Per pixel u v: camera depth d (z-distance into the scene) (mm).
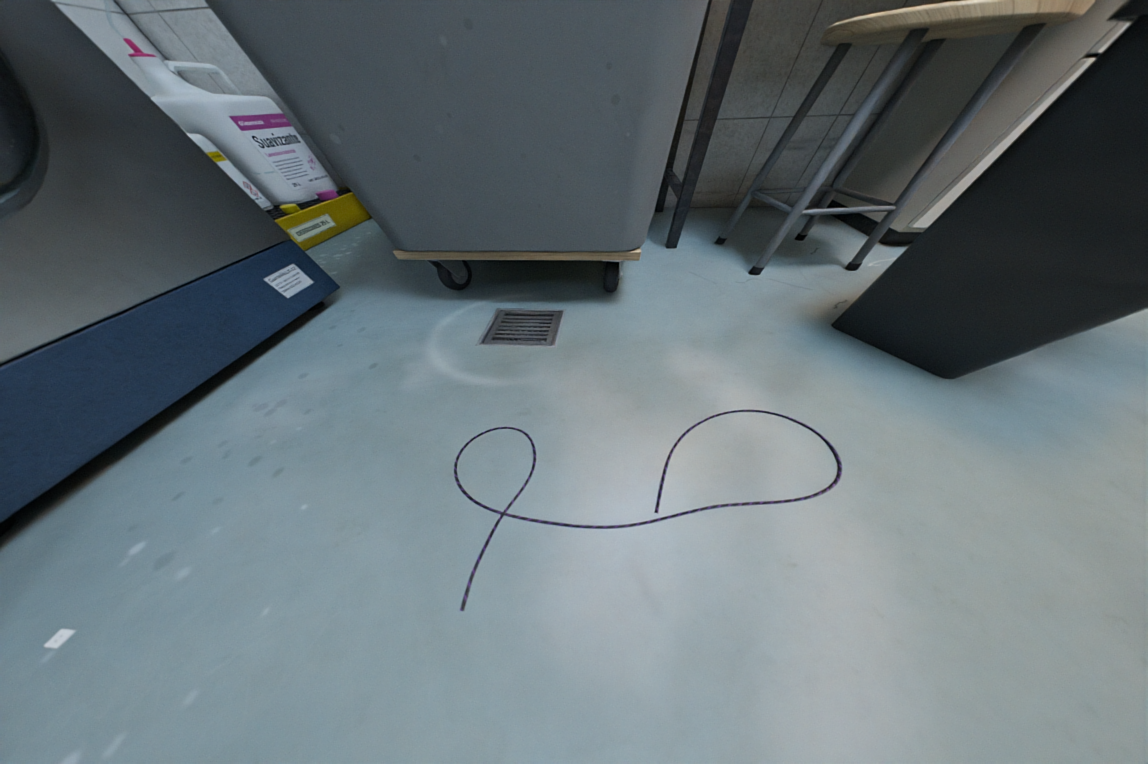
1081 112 252
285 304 549
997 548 277
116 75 346
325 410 430
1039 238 303
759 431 380
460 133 352
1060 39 500
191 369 428
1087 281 292
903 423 382
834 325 532
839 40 452
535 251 504
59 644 247
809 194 548
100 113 337
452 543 295
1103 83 239
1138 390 409
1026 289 327
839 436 371
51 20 305
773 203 635
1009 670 220
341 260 849
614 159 365
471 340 545
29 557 298
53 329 318
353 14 271
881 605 249
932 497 313
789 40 735
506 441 381
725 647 234
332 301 671
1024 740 196
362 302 663
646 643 237
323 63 304
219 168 442
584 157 365
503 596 262
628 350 509
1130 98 233
